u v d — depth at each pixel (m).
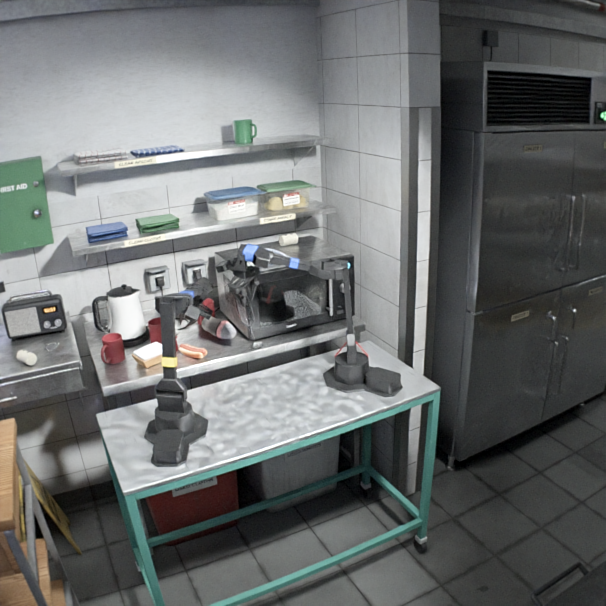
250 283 2.202
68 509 2.612
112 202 2.306
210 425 1.845
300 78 2.508
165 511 2.310
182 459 1.659
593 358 2.983
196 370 2.138
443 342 2.628
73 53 2.041
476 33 2.861
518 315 2.534
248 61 2.375
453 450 2.719
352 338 2.010
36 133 2.076
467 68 2.107
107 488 2.691
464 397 2.563
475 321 2.413
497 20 2.839
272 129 2.527
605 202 2.615
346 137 2.429
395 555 2.306
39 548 1.756
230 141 2.419
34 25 1.934
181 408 1.765
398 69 1.998
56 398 2.444
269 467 2.482
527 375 2.717
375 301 2.489
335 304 2.414
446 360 2.632
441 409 2.738
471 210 2.284
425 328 2.365
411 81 1.969
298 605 2.075
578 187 2.480
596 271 2.746
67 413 2.489
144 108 2.243
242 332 2.395
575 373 2.935
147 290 2.495
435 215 2.202
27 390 1.954
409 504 2.331
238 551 2.369
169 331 1.737
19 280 2.219
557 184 2.403
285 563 2.296
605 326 2.945
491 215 2.265
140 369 2.111
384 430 2.632
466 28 2.823
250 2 2.243
